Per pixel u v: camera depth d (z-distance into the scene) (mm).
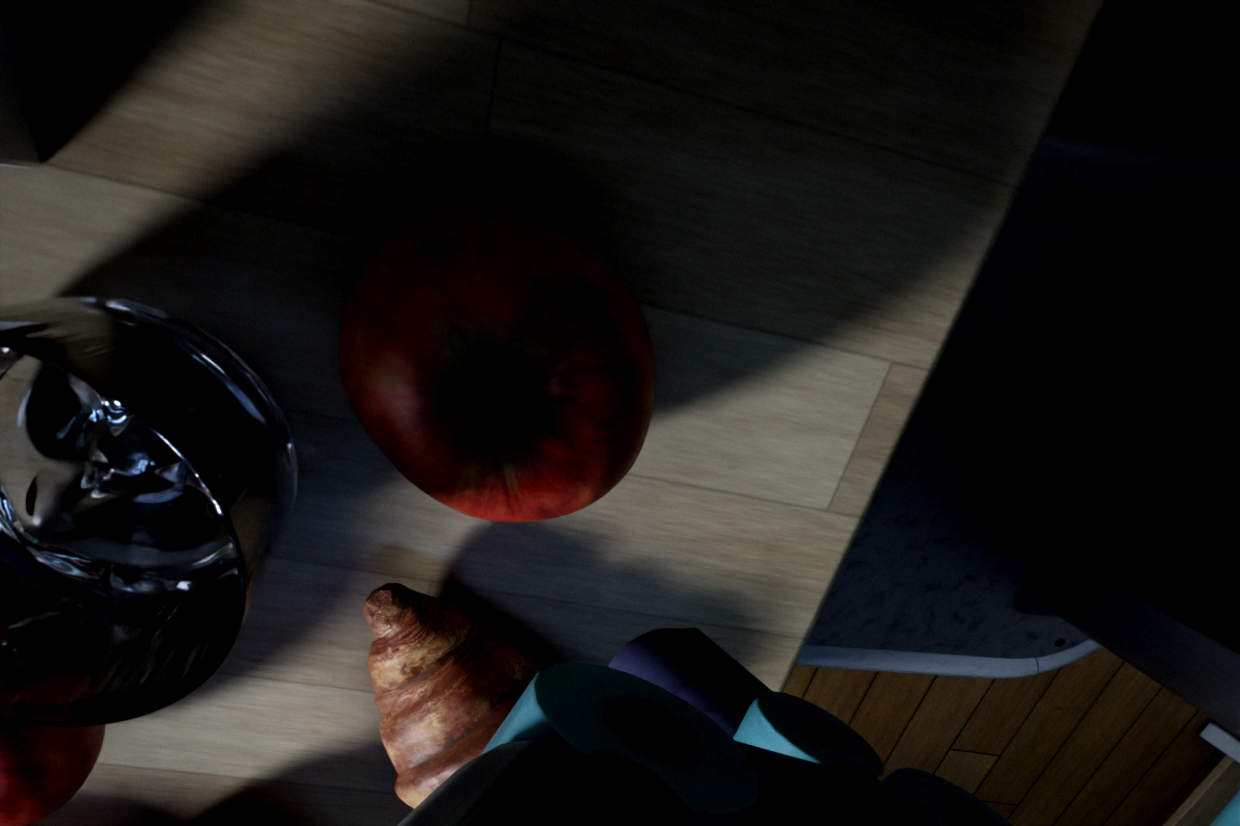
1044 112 199
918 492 708
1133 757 1242
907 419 241
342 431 228
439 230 166
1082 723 1191
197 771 294
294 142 189
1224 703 589
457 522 247
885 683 1115
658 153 197
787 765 56
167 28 176
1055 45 191
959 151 202
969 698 1144
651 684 56
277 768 296
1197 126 761
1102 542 704
